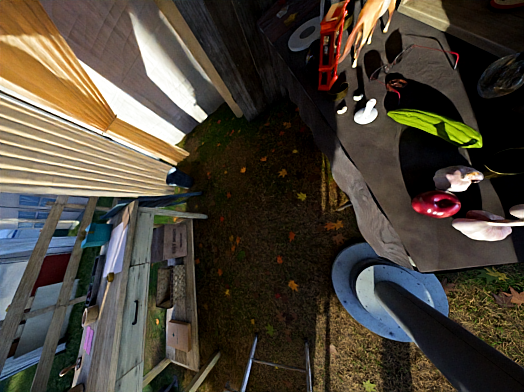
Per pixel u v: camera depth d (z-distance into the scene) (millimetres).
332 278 760
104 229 917
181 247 1217
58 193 923
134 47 1182
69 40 1044
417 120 255
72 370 2393
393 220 258
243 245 1175
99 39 1084
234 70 1023
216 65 966
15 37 684
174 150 1844
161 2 717
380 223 295
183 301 1117
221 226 1357
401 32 337
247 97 1256
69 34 1015
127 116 1749
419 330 336
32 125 906
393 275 576
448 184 212
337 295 727
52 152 957
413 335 352
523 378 189
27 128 868
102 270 849
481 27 245
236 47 894
